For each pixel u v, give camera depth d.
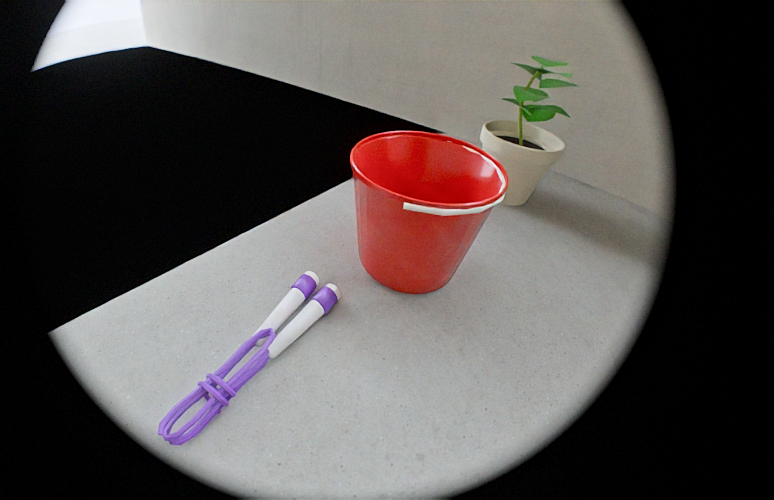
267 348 0.255
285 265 0.369
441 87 0.760
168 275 0.342
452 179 0.384
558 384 0.243
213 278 0.344
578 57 0.522
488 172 0.330
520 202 0.503
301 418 0.223
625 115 0.496
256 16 1.208
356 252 0.394
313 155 0.641
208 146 0.658
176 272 0.347
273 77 1.279
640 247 0.412
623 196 0.544
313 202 0.489
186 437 0.189
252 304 0.317
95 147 0.636
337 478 0.185
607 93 0.507
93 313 0.284
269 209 0.467
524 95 0.425
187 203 0.470
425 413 0.229
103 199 0.465
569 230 0.450
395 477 0.186
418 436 0.213
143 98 0.985
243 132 0.736
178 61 1.660
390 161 0.396
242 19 1.289
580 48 0.514
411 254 0.292
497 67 0.644
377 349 0.280
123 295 0.310
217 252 0.381
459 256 0.306
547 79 0.452
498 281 0.358
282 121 0.816
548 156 0.427
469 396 0.241
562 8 0.508
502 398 0.237
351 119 0.856
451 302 0.330
